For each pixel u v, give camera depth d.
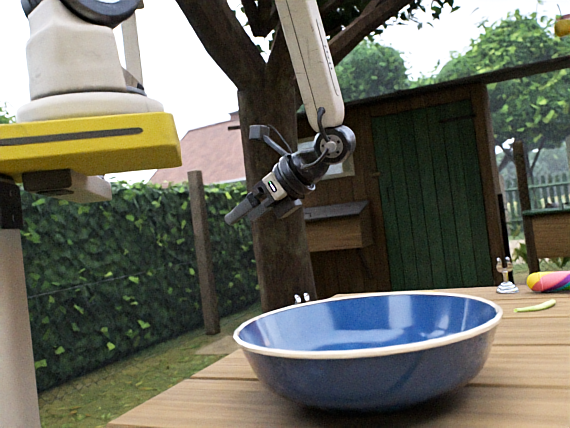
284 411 0.460
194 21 2.051
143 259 4.227
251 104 2.223
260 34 2.306
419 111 4.359
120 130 0.431
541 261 5.852
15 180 0.539
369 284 4.593
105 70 0.460
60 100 0.437
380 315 0.586
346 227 4.301
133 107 0.460
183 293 4.653
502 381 0.469
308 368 0.383
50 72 0.453
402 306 0.579
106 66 0.461
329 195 4.728
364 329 0.585
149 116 0.435
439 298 0.553
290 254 2.221
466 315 0.514
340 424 0.417
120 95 0.453
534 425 0.374
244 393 0.521
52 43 0.451
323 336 0.580
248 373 0.589
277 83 2.193
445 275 4.305
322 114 0.719
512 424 0.380
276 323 0.558
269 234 2.225
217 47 2.109
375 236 4.557
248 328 0.516
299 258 2.238
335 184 4.701
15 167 0.455
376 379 0.372
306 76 0.721
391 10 2.579
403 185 4.431
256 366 0.431
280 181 0.768
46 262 3.378
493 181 4.152
